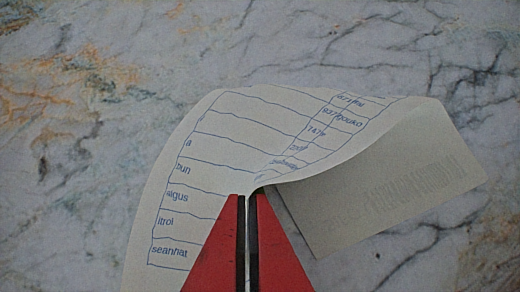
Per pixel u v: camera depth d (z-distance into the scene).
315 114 0.184
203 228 0.177
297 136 0.180
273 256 0.117
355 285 0.169
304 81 0.211
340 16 0.229
